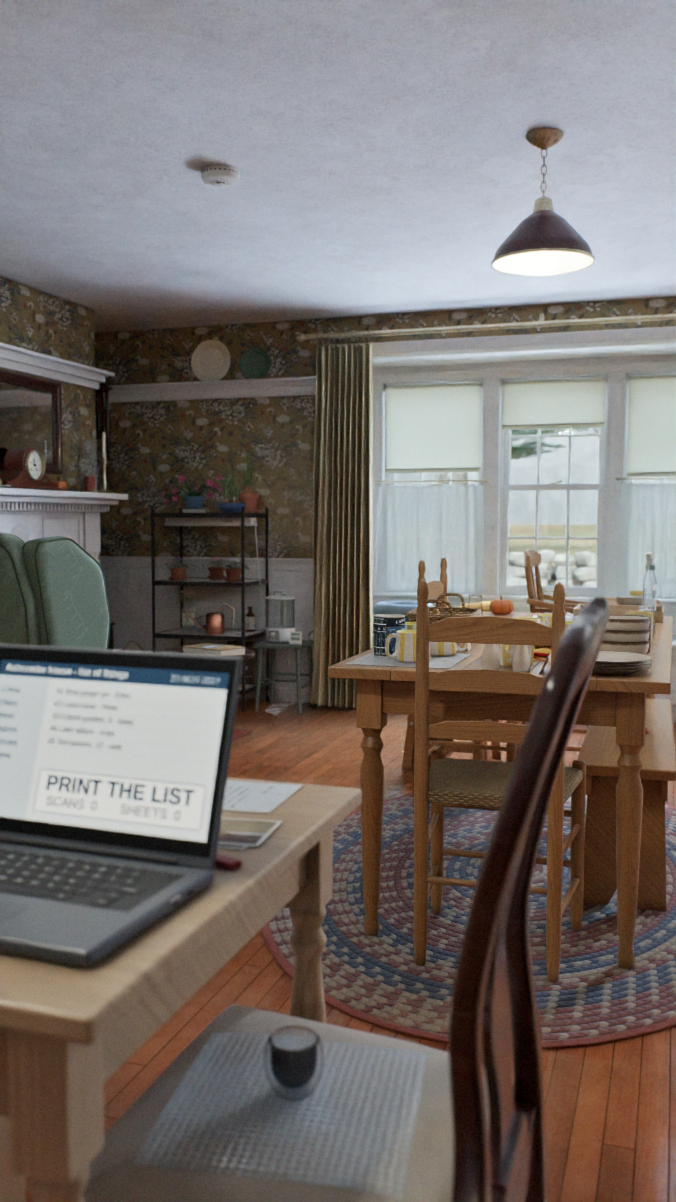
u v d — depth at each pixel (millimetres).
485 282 5343
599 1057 2180
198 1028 2303
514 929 1186
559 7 2487
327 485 6179
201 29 2601
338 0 2455
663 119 3178
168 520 6399
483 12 2512
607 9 2497
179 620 6733
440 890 2952
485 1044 1009
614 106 3079
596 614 937
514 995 1193
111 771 1140
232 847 1197
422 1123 1106
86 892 1003
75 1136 841
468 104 3066
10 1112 845
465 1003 885
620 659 2645
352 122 3205
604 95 3000
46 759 1172
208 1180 1007
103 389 6610
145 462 6732
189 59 2770
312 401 6353
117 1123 1131
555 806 2484
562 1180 1774
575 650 850
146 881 1038
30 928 918
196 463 6621
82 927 920
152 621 6309
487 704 2655
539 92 2979
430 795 2579
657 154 3480
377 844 2779
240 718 5932
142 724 1141
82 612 3218
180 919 984
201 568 6648
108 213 4155
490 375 6593
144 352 6681
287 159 3533
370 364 6082
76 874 1055
